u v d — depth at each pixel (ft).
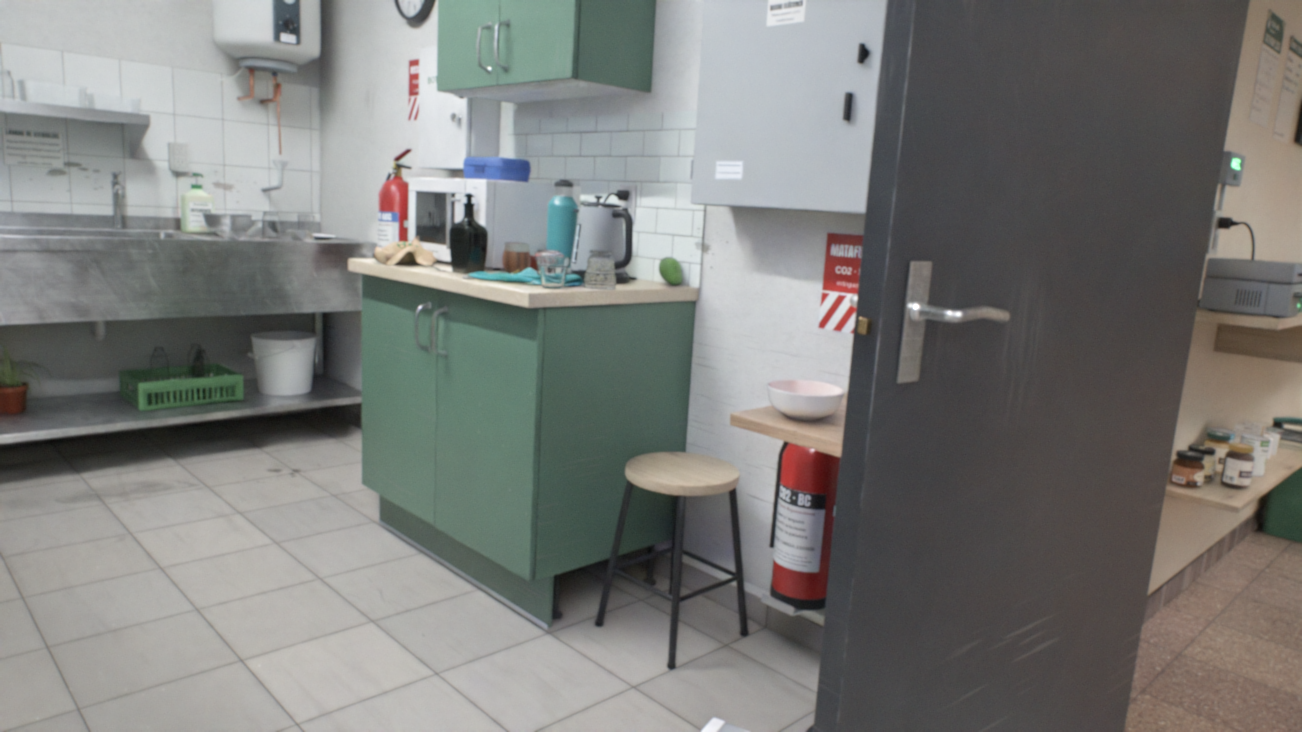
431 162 10.667
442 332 8.119
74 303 10.303
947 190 3.520
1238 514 10.748
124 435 12.619
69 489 10.337
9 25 11.031
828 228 7.133
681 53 8.152
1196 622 8.582
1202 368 8.487
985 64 3.525
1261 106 8.334
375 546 9.218
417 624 7.603
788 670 7.209
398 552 9.100
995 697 4.553
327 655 7.010
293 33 11.956
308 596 8.001
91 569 8.281
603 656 7.254
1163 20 4.361
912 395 3.624
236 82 12.935
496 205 8.455
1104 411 4.735
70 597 7.711
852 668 3.711
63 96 11.519
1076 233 4.211
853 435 3.551
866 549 3.619
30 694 6.249
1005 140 3.707
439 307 8.122
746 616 7.730
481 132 10.188
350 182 13.306
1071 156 4.056
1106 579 5.144
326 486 10.979
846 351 7.103
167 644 7.030
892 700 3.949
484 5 8.677
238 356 13.649
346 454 12.354
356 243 12.540
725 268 7.973
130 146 12.104
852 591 3.613
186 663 6.771
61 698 6.223
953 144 3.490
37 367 11.854
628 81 8.249
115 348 12.460
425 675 6.805
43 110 10.640
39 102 11.354
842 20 6.319
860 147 6.297
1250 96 8.037
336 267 12.417
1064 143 3.999
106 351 12.388
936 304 3.613
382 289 8.911
